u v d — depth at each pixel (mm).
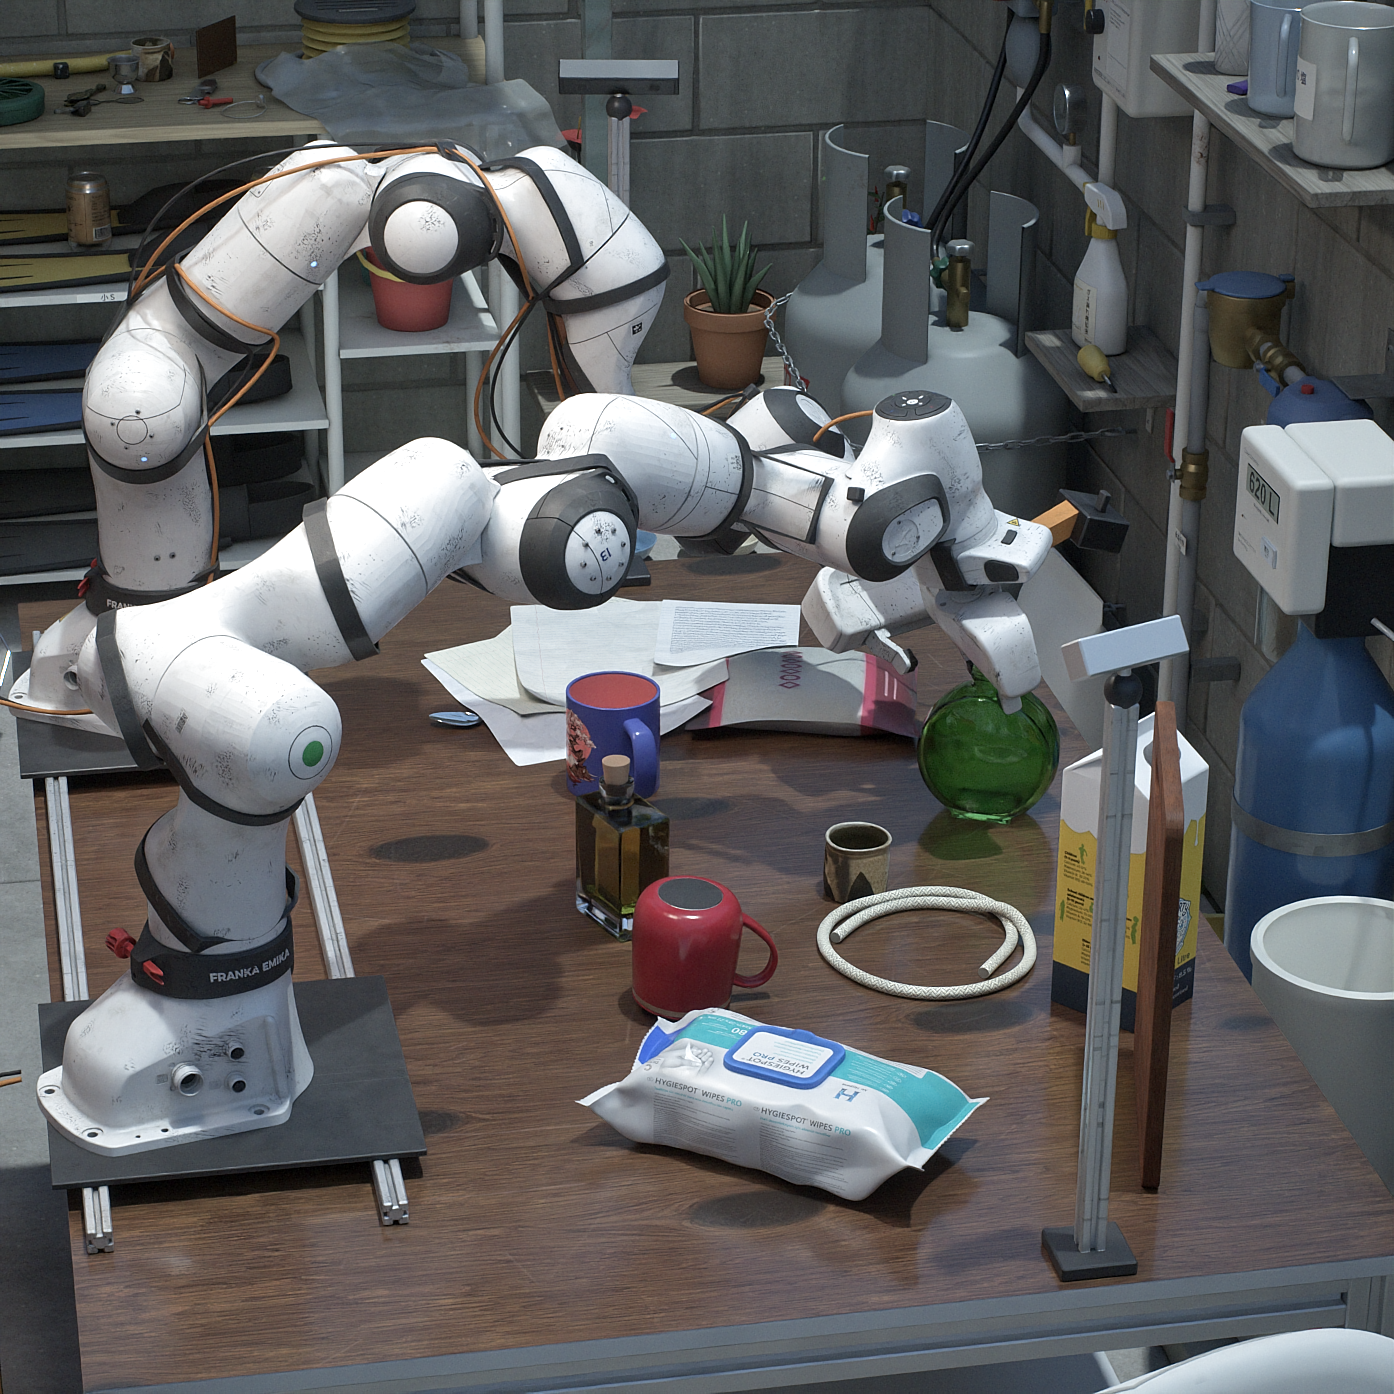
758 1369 2862
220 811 2915
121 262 5681
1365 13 4059
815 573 4154
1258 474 3829
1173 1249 2927
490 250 3505
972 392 5168
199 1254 2906
